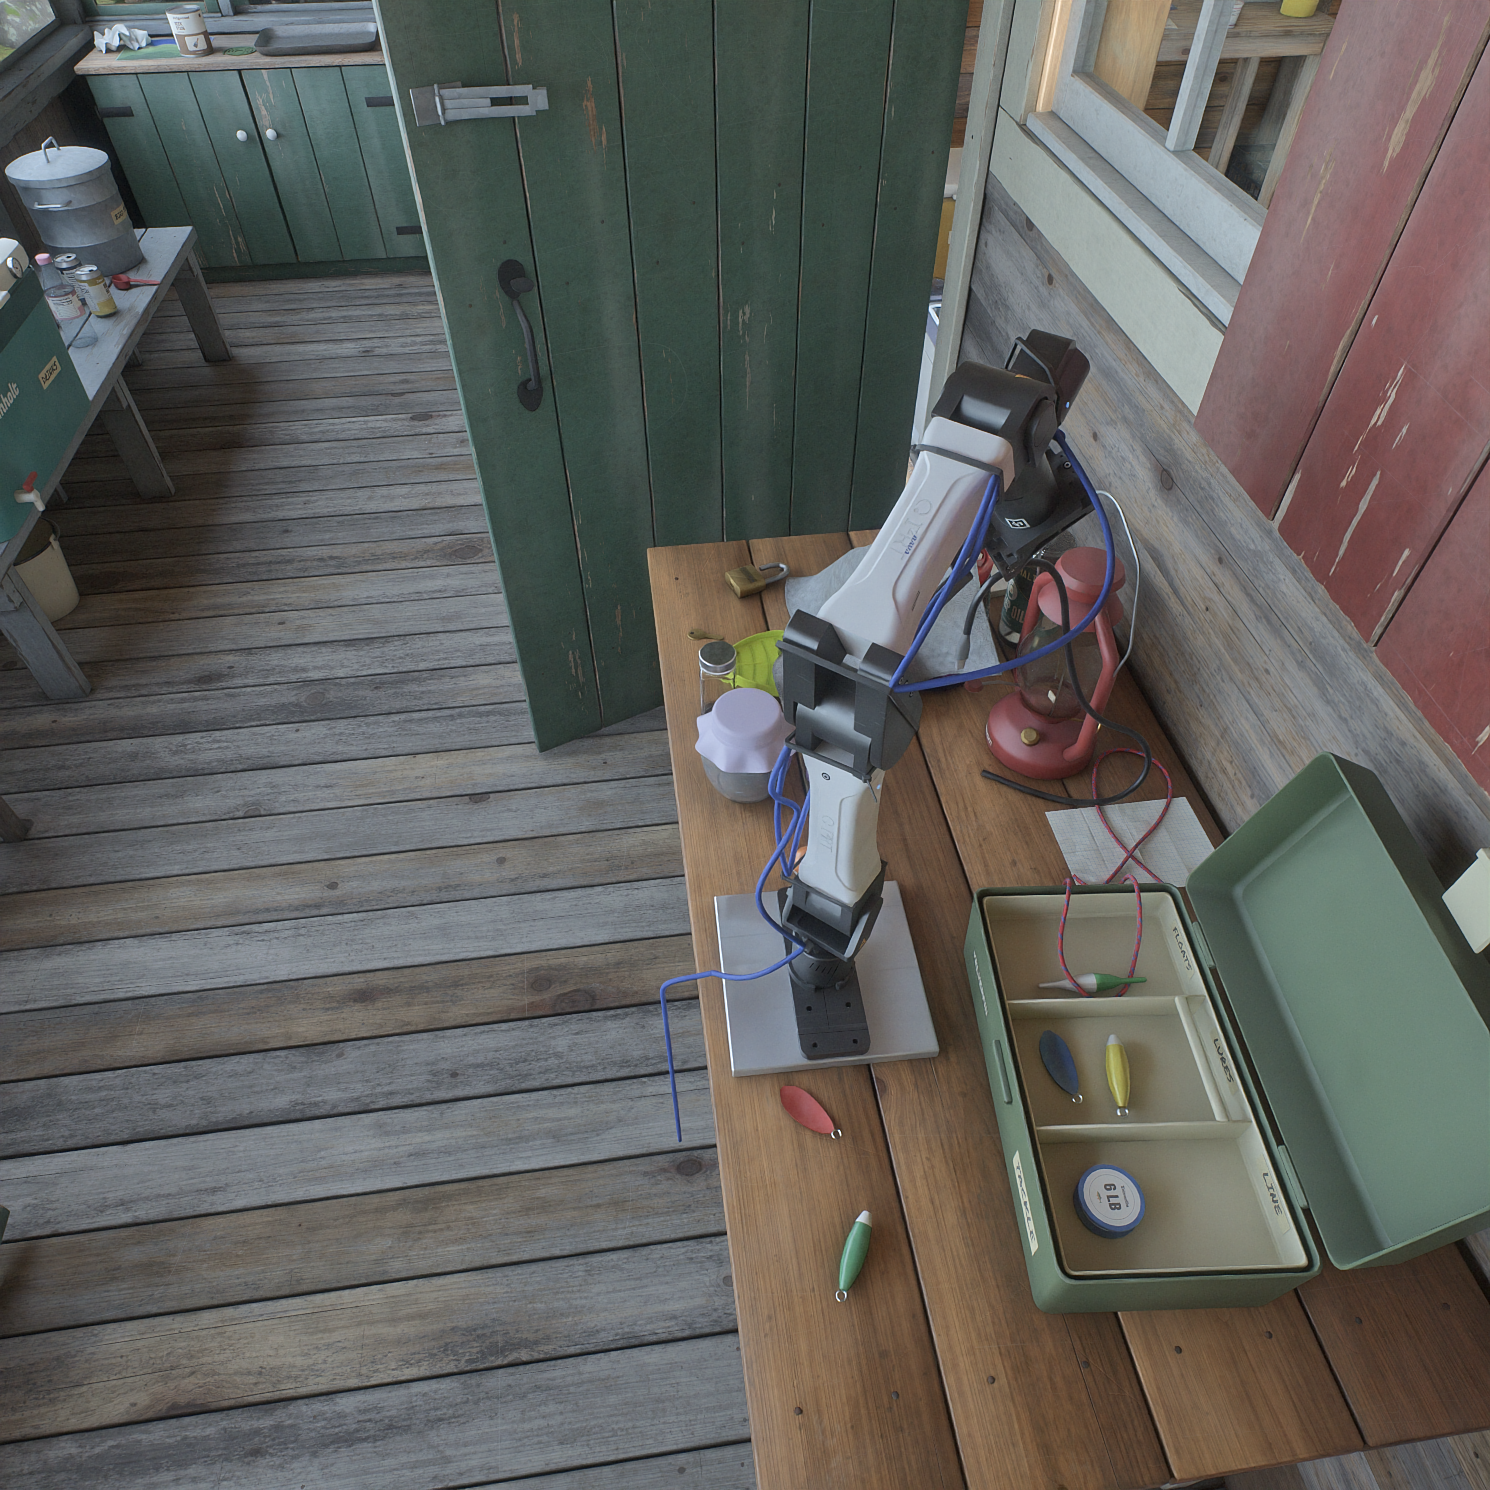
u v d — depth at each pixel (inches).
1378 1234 32.18
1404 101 27.90
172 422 129.13
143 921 78.98
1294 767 43.01
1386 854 32.24
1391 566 29.90
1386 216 28.91
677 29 57.73
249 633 101.80
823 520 89.06
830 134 66.39
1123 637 57.11
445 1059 71.34
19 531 86.08
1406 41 27.65
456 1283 61.63
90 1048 71.89
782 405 78.69
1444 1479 38.60
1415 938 33.00
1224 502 46.57
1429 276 27.56
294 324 147.53
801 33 61.32
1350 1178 33.37
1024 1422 32.18
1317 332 32.22
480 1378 58.29
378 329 146.46
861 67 64.54
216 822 85.58
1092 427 58.40
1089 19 56.21
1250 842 39.01
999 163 65.44
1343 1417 32.28
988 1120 38.73
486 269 60.96
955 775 50.46
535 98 54.58
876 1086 39.66
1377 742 38.23
